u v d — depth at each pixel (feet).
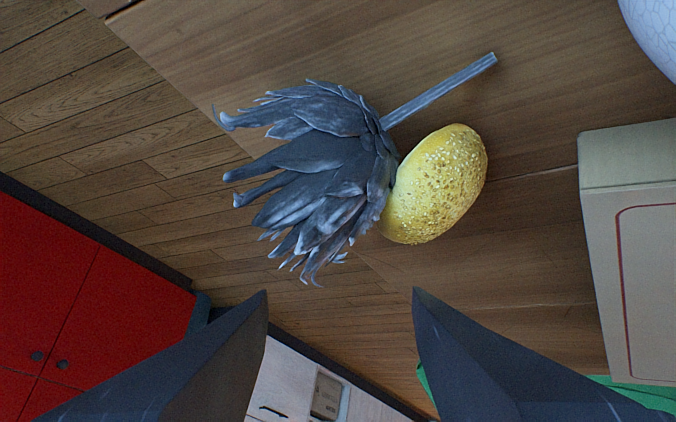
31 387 6.324
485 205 1.199
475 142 0.915
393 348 10.039
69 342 6.720
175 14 0.885
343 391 11.364
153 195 6.535
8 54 4.838
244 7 0.849
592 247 1.027
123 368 7.243
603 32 0.790
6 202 6.384
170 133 5.400
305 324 9.703
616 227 0.959
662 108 0.893
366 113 0.843
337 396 11.088
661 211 0.902
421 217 0.895
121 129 5.485
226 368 0.439
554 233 1.251
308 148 0.796
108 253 7.292
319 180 0.808
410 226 0.916
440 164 0.866
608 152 0.916
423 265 1.497
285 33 0.877
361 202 0.849
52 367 6.528
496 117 0.961
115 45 4.504
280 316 9.551
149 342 7.609
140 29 0.926
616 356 1.465
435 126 1.005
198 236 7.303
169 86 4.808
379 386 12.542
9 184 6.669
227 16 0.869
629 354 1.438
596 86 0.872
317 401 10.571
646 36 0.558
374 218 0.877
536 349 1.898
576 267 1.368
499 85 0.898
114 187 6.521
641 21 0.552
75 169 6.308
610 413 0.323
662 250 0.998
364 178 0.823
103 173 6.283
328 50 0.892
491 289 1.555
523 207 1.183
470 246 1.365
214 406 0.418
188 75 0.999
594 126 0.946
